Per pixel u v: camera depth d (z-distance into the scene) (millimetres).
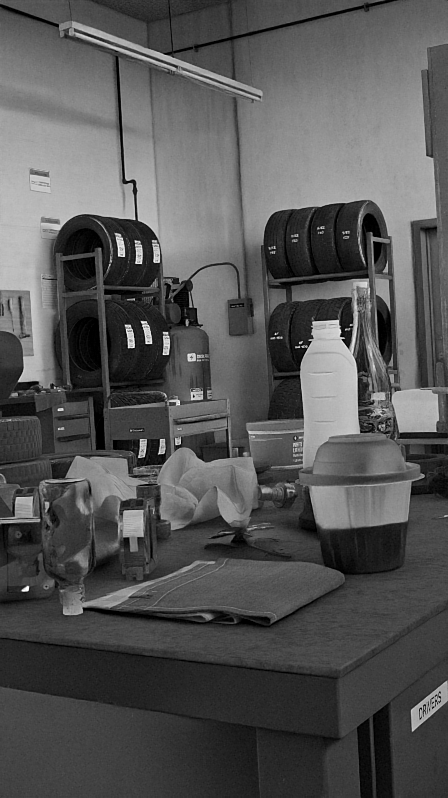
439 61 1935
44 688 746
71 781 873
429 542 1014
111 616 786
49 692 743
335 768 668
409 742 754
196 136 9764
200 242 9807
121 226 8477
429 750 786
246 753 781
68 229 8450
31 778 897
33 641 746
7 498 1158
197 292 9856
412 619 725
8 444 4847
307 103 9151
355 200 8970
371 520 875
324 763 658
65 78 8946
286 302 8811
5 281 8262
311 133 9148
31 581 857
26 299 8443
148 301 9870
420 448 8792
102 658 716
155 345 8653
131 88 9743
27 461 4959
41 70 8689
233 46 9503
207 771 800
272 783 678
